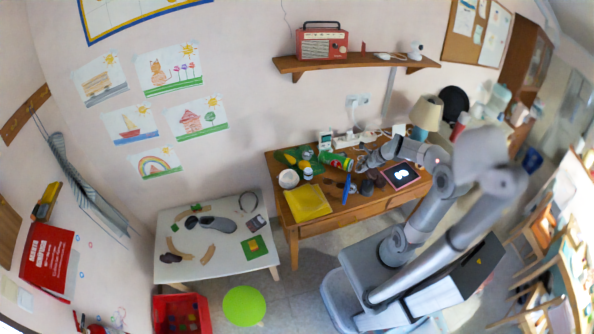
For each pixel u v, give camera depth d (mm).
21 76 313
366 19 833
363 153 1205
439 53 1045
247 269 1054
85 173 830
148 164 1052
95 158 895
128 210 1226
